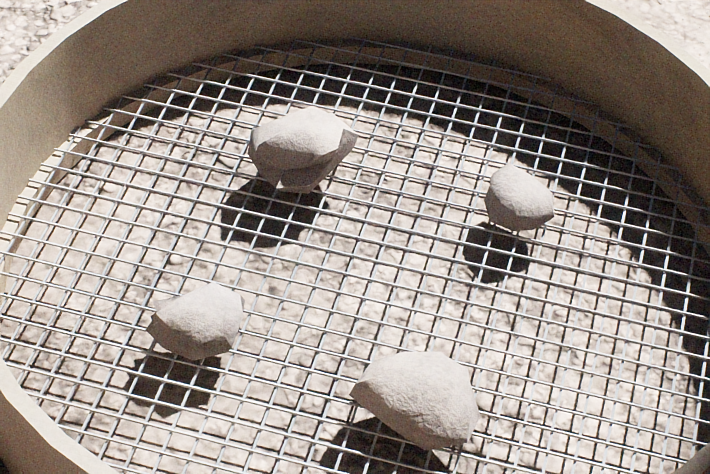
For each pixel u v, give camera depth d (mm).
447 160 760
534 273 688
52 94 705
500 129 752
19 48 802
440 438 603
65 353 662
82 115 739
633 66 738
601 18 736
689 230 734
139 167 721
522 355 653
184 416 642
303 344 672
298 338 675
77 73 717
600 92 766
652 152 751
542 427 626
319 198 736
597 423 651
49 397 625
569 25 752
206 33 768
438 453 635
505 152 766
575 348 657
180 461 626
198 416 642
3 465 620
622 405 658
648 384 667
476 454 636
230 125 746
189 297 640
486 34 783
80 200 727
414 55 798
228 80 770
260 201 733
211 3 755
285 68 777
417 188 745
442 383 605
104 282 692
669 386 667
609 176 758
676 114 727
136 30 735
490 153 742
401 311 689
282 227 722
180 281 675
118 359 661
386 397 605
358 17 789
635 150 757
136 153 751
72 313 657
